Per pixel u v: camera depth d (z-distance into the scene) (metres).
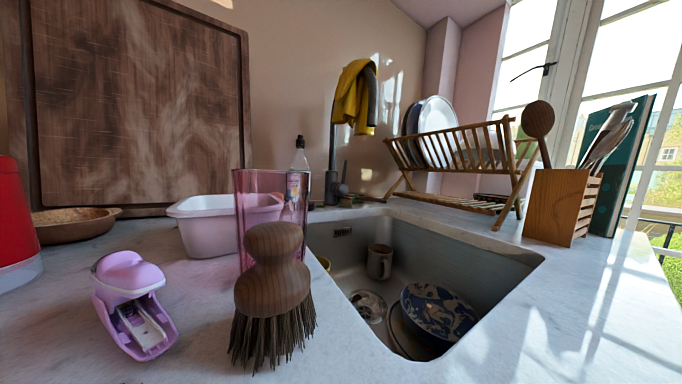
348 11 0.604
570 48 0.720
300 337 0.115
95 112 0.310
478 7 0.692
